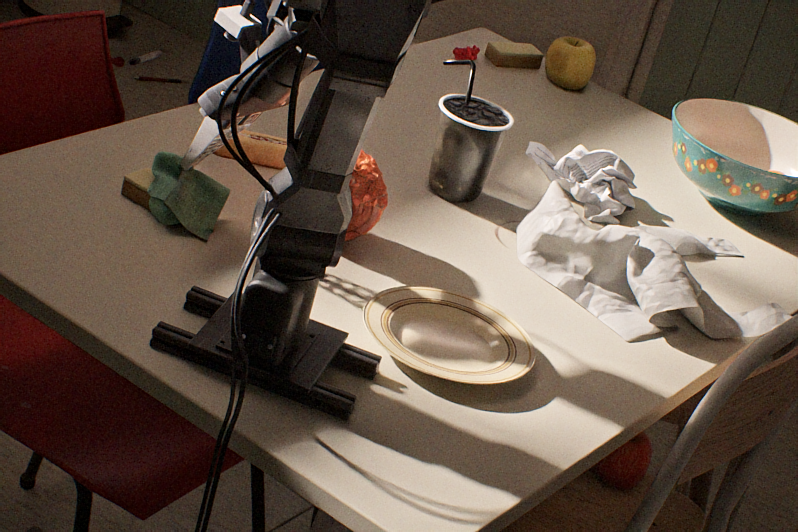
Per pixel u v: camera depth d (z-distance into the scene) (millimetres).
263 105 1851
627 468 2211
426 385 1776
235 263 1894
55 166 1981
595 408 1824
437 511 1589
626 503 2213
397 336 1833
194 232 1917
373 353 1763
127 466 1992
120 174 2005
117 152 2052
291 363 1687
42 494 2660
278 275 1660
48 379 2127
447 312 1898
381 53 1484
